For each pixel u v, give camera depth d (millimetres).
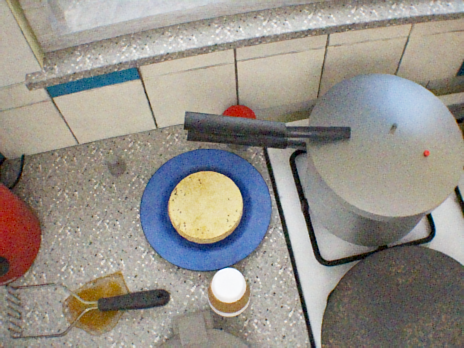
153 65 738
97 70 695
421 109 659
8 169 871
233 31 709
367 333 681
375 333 680
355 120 650
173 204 796
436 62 869
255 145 656
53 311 748
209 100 849
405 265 724
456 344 662
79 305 752
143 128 885
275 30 707
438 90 972
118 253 792
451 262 715
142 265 781
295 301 746
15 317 715
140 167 862
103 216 822
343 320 692
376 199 607
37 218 805
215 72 784
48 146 870
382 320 688
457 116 894
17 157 879
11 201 717
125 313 746
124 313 746
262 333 725
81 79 730
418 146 626
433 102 671
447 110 667
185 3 698
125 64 698
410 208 601
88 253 793
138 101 811
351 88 684
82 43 710
